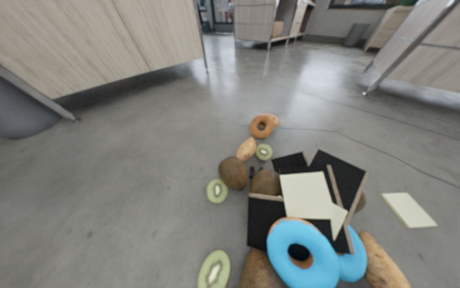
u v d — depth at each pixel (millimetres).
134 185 280
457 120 493
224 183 245
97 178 290
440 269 186
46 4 289
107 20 389
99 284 171
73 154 340
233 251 203
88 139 383
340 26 1951
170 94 615
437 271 184
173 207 249
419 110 543
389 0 1679
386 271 154
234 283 177
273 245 153
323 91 664
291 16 1554
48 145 363
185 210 246
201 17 3283
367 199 265
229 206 253
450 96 666
